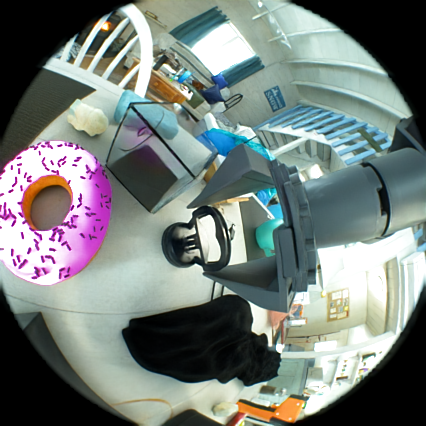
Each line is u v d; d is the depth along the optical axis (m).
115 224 0.092
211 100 1.866
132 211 0.110
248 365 0.112
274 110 2.588
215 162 0.212
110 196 0.073
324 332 1.018
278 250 0.061
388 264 0.410
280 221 0.315
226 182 0.083
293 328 1.463
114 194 0.098
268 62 1.350
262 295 0.069
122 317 0.065
